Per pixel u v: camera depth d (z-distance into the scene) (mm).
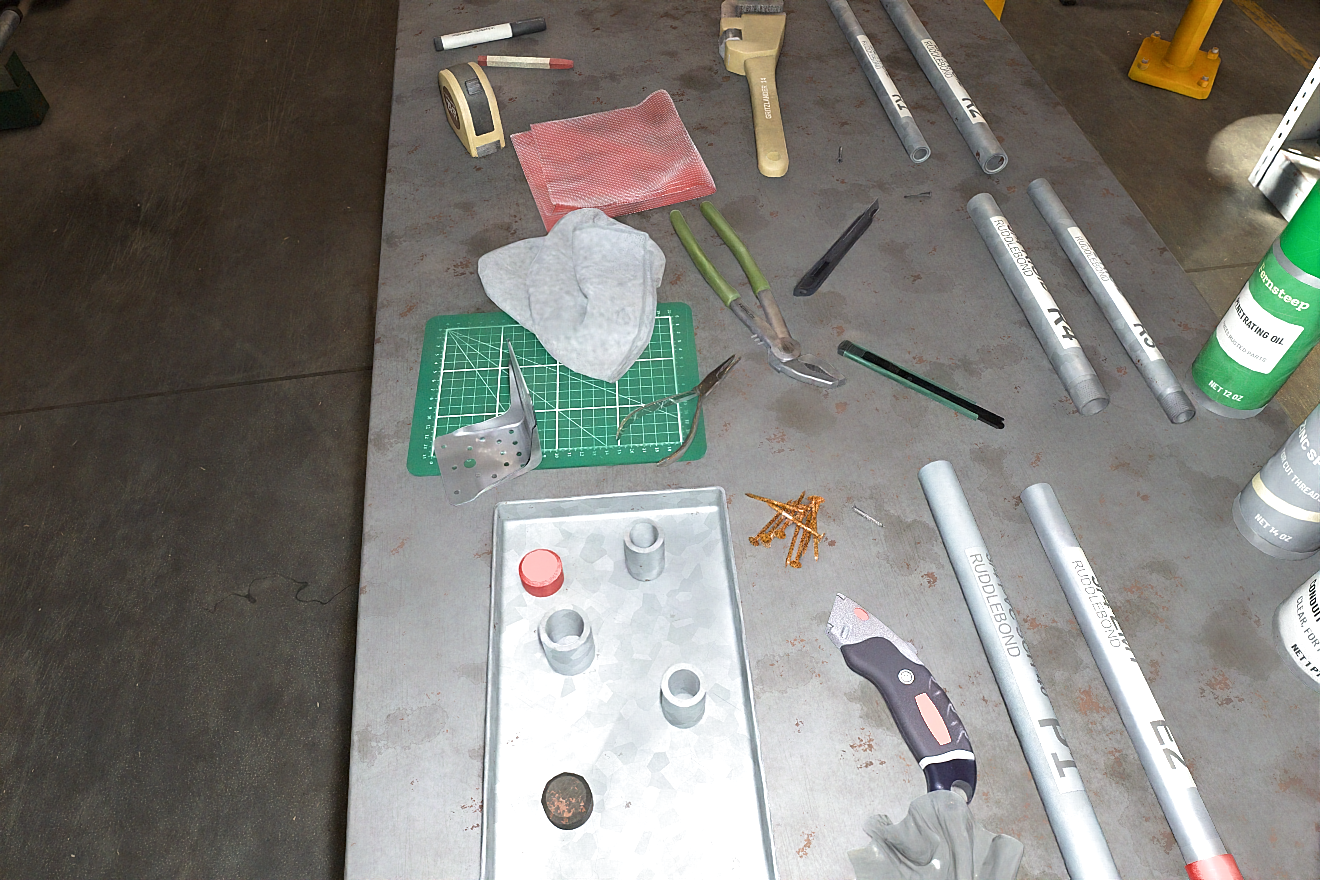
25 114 2514
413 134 978
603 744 569
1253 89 2554
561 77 1041
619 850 531
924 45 1025
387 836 540
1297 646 581
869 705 585
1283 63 2639
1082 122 2458
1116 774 554
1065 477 690
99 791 1407
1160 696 584
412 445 717
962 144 951
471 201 905
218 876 1330
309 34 2815
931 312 800
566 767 561
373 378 764
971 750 550
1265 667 594
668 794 550
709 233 869
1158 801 543
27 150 2473
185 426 1858
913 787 552
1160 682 589
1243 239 2158
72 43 2828
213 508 1733
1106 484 686
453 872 527
